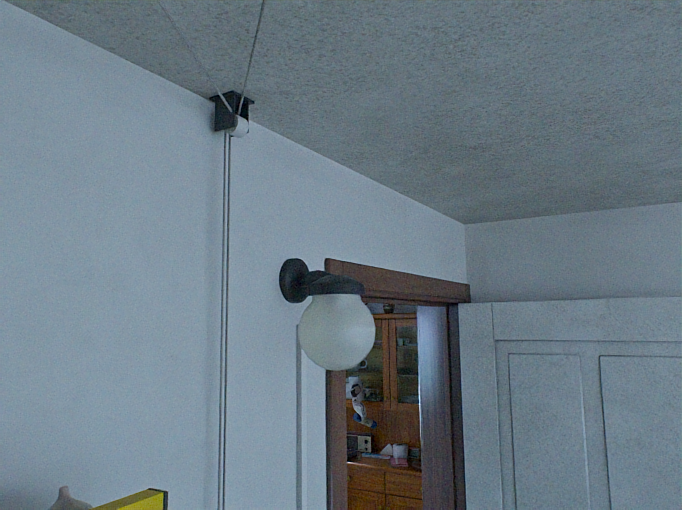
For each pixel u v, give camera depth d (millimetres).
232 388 839
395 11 609
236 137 895
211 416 795
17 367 562
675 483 1406
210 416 794
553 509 1565
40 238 594
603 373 1528
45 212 601
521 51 703
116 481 651
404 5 598
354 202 1236
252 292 899
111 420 652
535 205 1641
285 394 954
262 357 908
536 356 1637
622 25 644
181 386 751
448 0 590
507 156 1150
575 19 630
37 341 582
